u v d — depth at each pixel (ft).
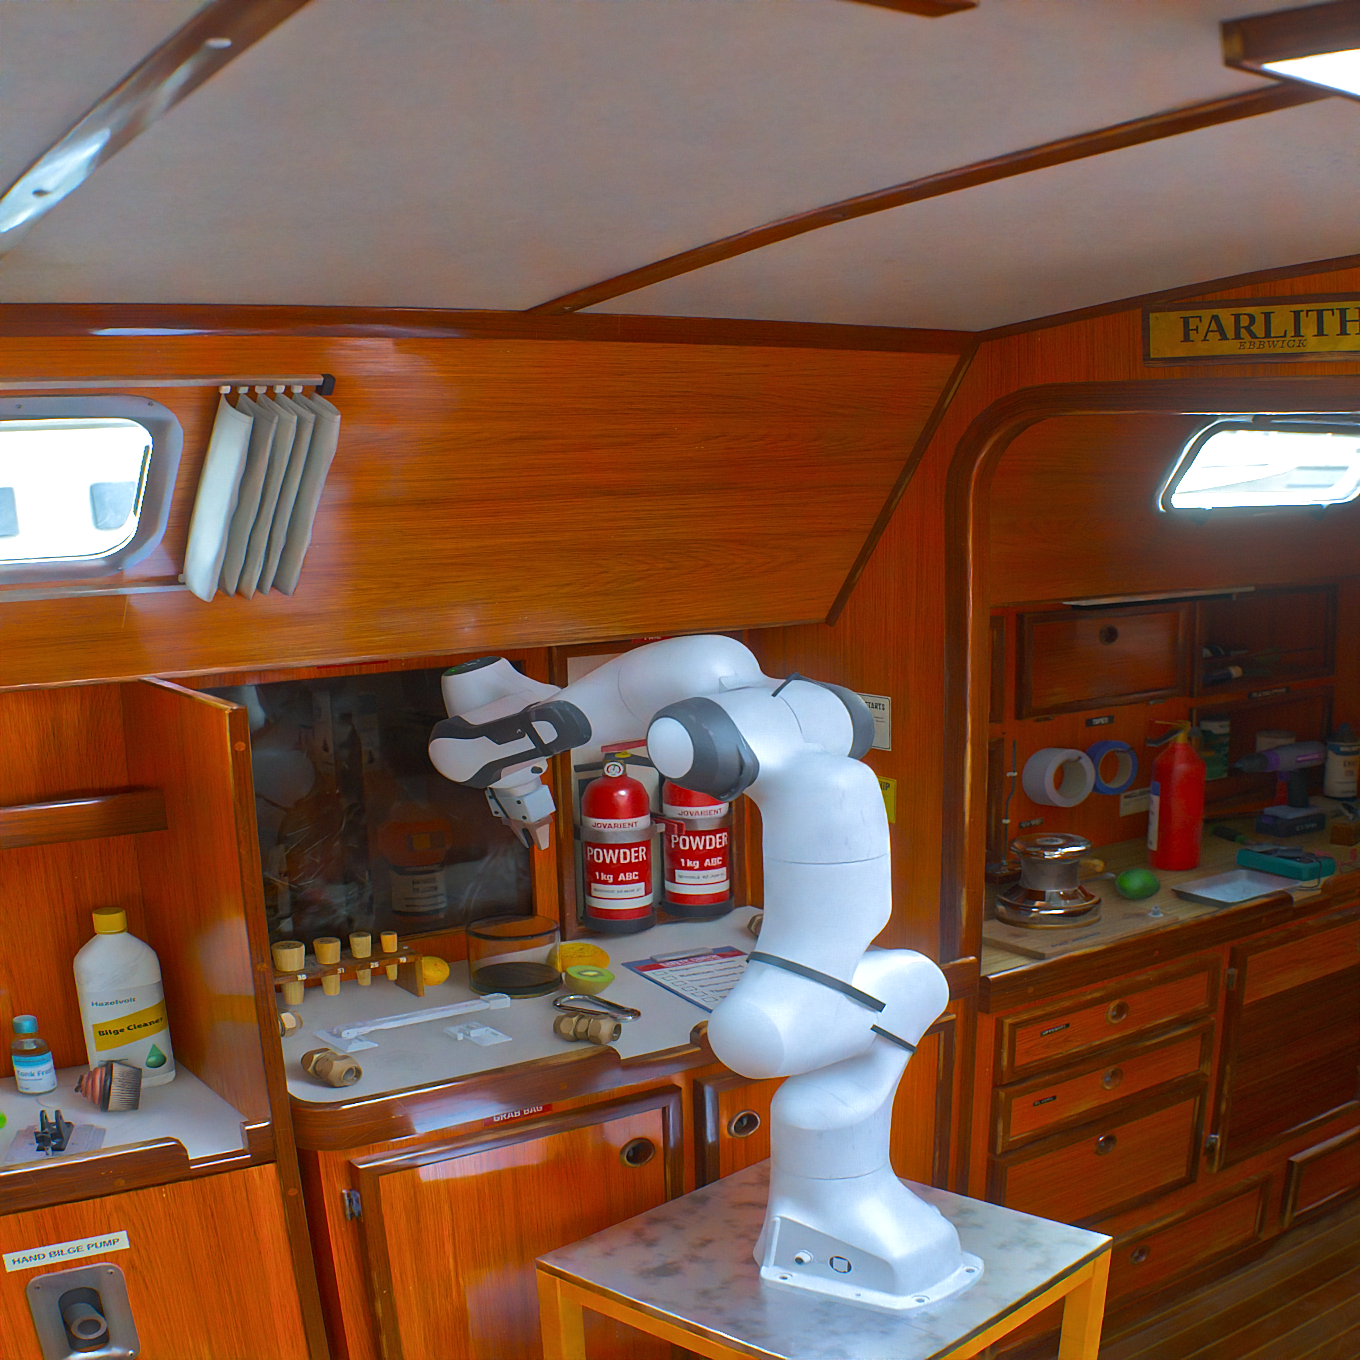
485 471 5.598
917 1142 6.652
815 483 6.470
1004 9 2.471
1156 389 5.599
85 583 5.100
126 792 5.759
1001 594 7.681
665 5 2.403
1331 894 8.100
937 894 6.813
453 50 2.561
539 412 5.521
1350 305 4.903
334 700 6.859
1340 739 10.146
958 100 3.043
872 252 4.638
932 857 6.814
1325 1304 8.083
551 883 7.181
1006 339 6.151
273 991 4.983
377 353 5.019
